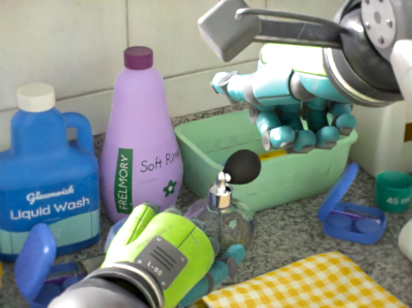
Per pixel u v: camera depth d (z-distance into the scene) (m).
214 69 1.257
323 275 1.037
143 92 1.074
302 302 1.004
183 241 0.764
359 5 0.544
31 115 1.022
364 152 1.261
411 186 1.183
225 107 1.278
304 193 1.196
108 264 0.714
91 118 1.195
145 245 0.745
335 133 0.642
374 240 1.108
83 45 1.148
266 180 1.152
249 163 1.056
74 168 1.048
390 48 0.472
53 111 1.034
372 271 1.065
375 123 1.224
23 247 1.009
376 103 0.547
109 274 0.681
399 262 1.081
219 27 0.477
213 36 0.477
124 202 1.111
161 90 1.092
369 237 1.105
